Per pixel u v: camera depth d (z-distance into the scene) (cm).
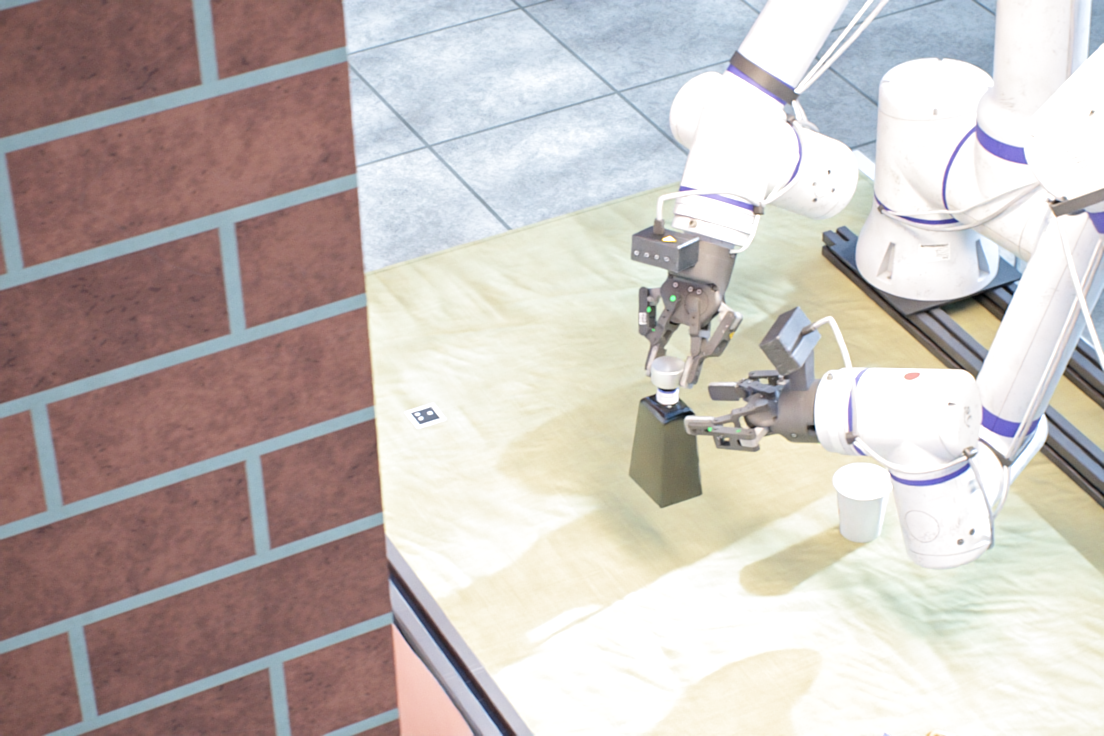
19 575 143.3
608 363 368.7
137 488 144.1
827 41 590.7
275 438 146.9
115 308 137.6
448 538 338.3
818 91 572.6
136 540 145.9
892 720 308.8
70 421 139.8
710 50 588.8
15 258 133.2
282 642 154.8
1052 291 295.8
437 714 232.8
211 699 154.4
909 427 299.3
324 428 148.2
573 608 326.5
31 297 134.8
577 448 353.0
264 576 151.6
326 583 154.1
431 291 384.6
